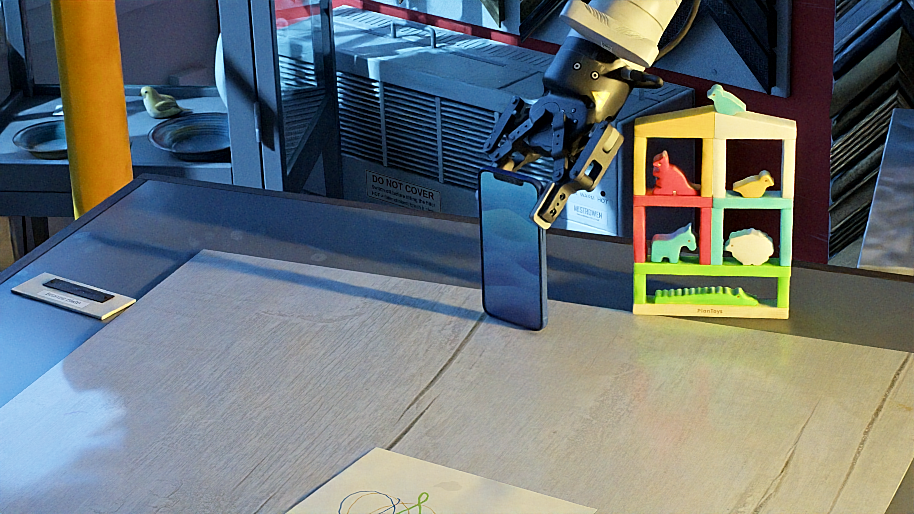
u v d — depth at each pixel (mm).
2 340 2150
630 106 3620
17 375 2083
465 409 1987
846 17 3418
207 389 2040
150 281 2257
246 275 2257
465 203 3834
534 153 2124
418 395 2014
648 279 2217
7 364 2104
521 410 1981
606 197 3623
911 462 1877
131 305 2209
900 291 2170
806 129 3574
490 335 2116
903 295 2162
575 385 2019
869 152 3477
